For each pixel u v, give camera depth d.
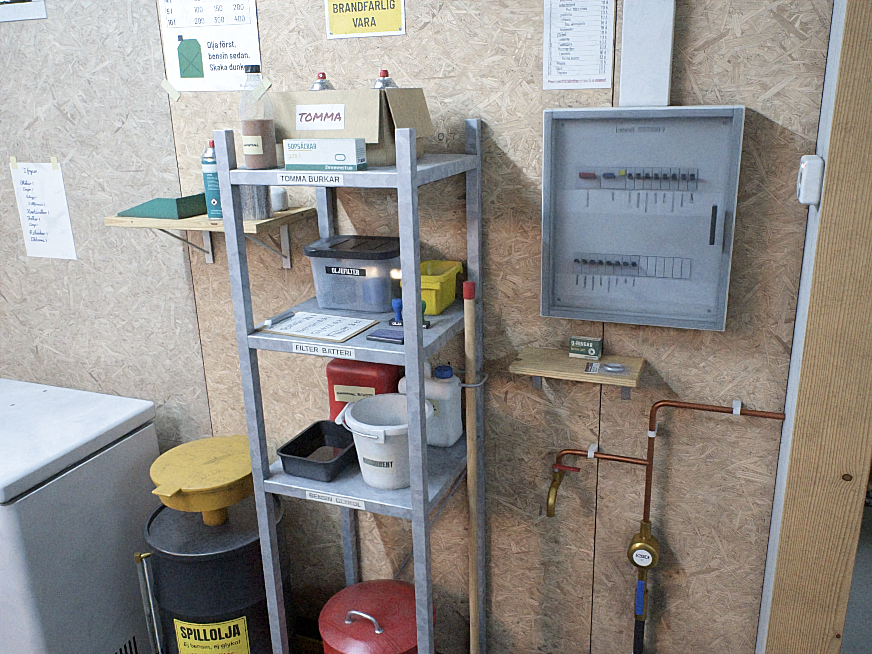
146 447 2.258
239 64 1.938
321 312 1.817
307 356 2.133
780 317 1.633
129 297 2.318
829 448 1.367
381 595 2.029
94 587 2.114
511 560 2.079
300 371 2.158
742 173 1.578
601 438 1.873
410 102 1.594
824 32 1.451
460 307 1.824
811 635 1.484
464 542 2.120
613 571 1.970
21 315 2.522
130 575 2.242
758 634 1.832
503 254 1.826
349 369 1.924
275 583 1.856
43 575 1.947
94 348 2.440
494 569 2.109
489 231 1.822
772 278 1.616
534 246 1.792
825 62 1.465
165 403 2.394
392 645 1.863
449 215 1.849
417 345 1.506
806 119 1.505
